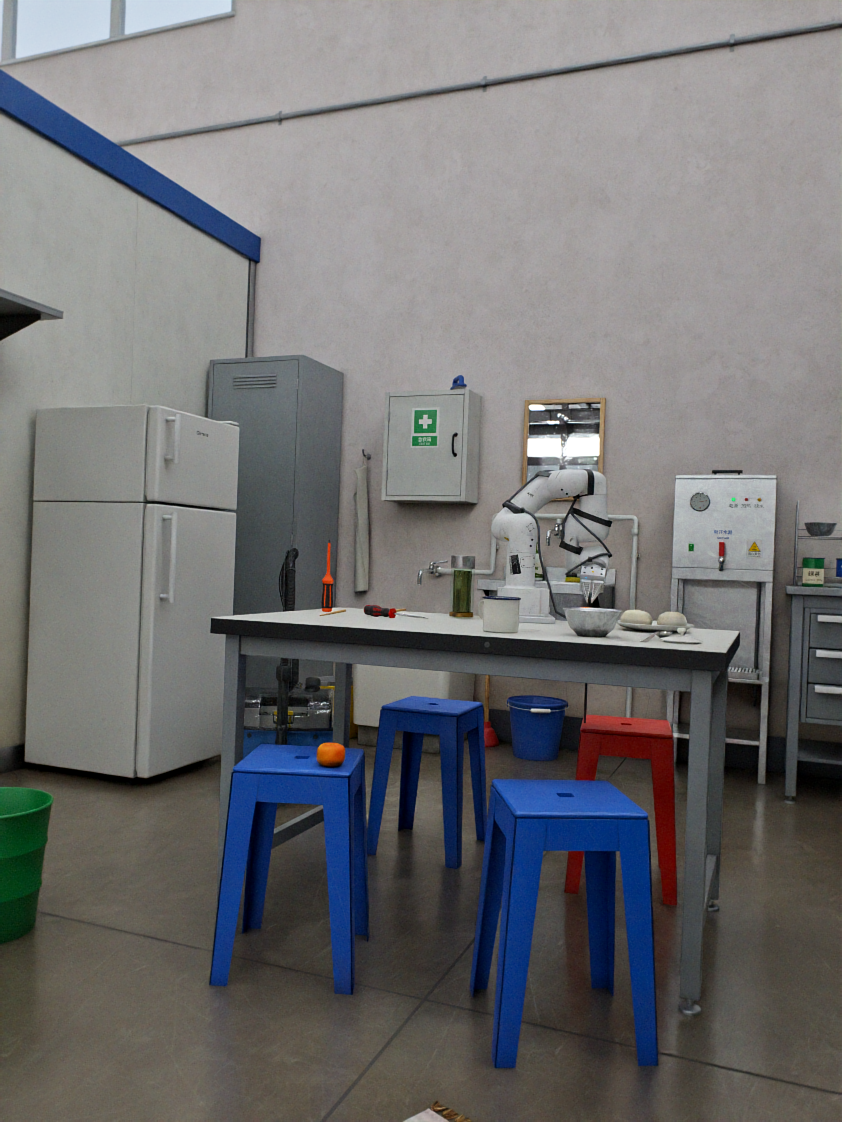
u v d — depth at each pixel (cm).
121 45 551.6
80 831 288.6
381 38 487.9
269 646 221.3
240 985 189.4
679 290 430.1
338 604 494.9
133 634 344.5
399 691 427.6
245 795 190.6
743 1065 165.8
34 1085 151.6
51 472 359.7
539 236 455.2
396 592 482.4
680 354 429.7
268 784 190.6
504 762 411.7
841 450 403.9
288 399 454.5
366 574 482.8
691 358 427.8
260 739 335.7
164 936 212.2
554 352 452.0
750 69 419.1
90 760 351.6
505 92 462.3
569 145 449.9
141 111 545.7
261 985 189.8
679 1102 153.5
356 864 215.9
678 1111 150.9
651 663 184.6
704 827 183.1
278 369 456.7
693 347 427.5
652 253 434.8
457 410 449.2
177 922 220.5
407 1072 159.5
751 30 419.1
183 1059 161.0
